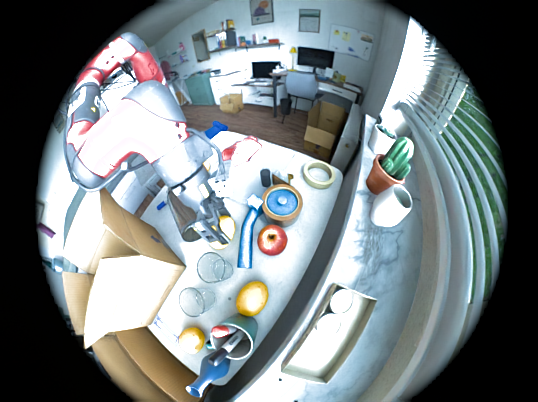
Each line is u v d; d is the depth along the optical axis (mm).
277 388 97
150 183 572
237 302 240
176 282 288
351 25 471
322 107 1365
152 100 99
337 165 839
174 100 131
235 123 1896
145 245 209
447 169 99
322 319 150
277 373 116
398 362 67
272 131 1734
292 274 304
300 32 862
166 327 221
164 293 250
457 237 61
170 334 212
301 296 468
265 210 321
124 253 260
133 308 154
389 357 94
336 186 415
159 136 131
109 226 107
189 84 2006
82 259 114
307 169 415
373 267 191
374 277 183
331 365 115
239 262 278
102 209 107
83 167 58
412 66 136
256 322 245
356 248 210
